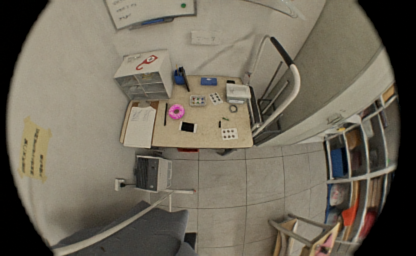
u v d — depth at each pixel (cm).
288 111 76.2
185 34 55.1
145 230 37.0
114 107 66.6
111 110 63.5
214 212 111.7
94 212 34.8
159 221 51.5
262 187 122.3
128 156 83.9
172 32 53.1
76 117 34.7
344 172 91.5
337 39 19.8
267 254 79.1
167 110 75.0
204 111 75.0
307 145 142.3
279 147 142.1
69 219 15.8
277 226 82.1
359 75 14.4
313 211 98.0
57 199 14.4
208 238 97.5
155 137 67.8
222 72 85.0
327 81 36.5
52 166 17.5
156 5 35.0
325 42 29.0
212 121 72.4
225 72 84.8
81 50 28.7
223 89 82.4
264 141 115.4
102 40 40.9
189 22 47.8
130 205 74.1
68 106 29.0
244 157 137.5
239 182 125.7
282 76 79.7
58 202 14.3
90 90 42.8
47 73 13.0
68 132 29.6
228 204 115.5
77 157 34.0
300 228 89.8
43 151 13.8
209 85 83.6
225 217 109.0
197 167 132.6
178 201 116.2
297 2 23.5
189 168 131.9
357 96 24.2
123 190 69.8
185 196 118.9
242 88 70.7
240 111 75.6
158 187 82.1
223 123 72.0
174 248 28.8
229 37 56.4
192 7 38.6
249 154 138.9
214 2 36.4
